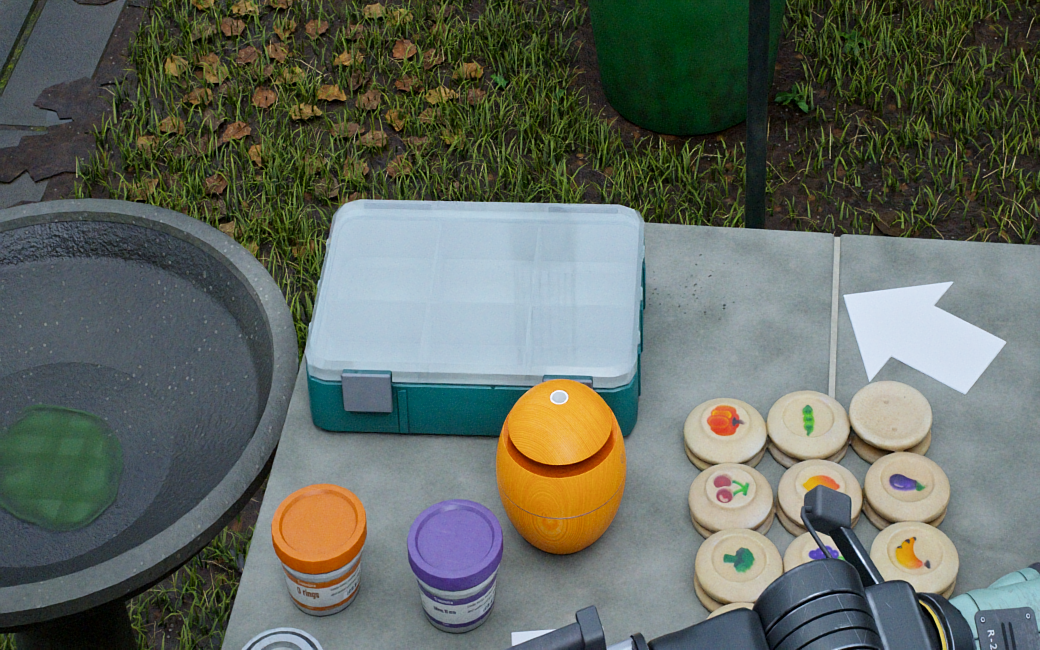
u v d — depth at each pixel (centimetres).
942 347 191.2
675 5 347.2
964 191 347.9
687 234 203.3
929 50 374.8
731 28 350.8
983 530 176.4
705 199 350.4
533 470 171.6
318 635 171.6
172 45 382.2
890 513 175.6
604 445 173.3
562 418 171.6
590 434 171.7
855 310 194.9
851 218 345.6
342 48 383.0
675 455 183.6
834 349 192.1
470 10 389.5
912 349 191.2
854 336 192.8
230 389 213.4
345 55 380.4
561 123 360.7
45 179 360.8
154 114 369.5
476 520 171.6
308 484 183.0
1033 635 137.9
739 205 349.0
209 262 221.3
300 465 184.6
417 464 184.1
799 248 201.3
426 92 371.9
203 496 203.3
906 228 342.7
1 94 377.8
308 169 357.6
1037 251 199.6
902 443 180.3
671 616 171.5
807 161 356.0
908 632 133.7
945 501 176.4
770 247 201.5
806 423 182.6
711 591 170.7
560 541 173.3
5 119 372.5
